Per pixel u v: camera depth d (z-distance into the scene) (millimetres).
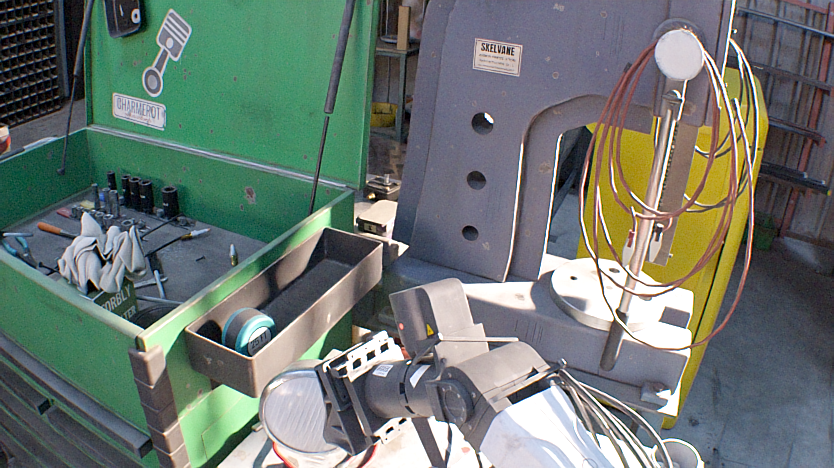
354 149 1164
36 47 5248
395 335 1186
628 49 905
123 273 820
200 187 1334
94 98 1466
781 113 3572
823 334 2705
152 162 1381
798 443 1993
